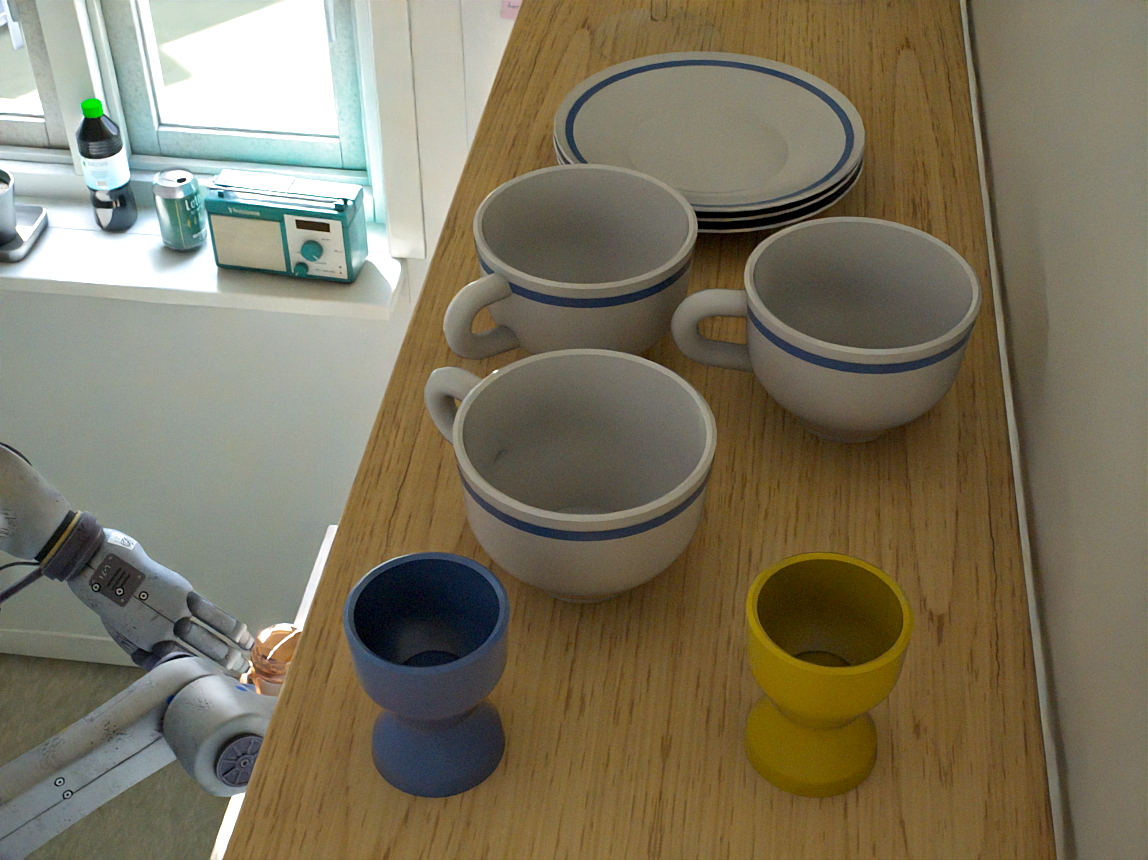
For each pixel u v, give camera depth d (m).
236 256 2.288
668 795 0.484
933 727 0.504
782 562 0.474
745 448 0.604
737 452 0.603
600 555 0.500
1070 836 0.486
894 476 0.593
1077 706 0.491
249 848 0.469
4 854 1.212
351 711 0.508
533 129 0.783
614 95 0.761
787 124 0.751
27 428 2.683
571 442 0.571
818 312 0.633
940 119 0.791
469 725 0.481
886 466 0.597
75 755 1.220
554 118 0.791
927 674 0.520
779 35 0.859
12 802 1.199
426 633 0.488
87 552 1.388
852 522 0.574
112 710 1.243
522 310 0.597
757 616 0.458
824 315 0.634
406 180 2.250
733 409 0.622
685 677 0.519
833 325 0.634
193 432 2.639
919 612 0.541
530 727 0.503
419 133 2.212
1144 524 0.431
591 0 0.890
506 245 0.644
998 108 0.762
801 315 0.631
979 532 0.570
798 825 0.476
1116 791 0.436
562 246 0.661
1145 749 0.411
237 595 2.890
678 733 0.502
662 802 0.482
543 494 0.568
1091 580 0.487
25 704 2.980
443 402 0.558
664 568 0.521
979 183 0.747
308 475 2.670
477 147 0.770
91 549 1.391
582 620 0.538
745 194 0.700
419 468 0.595
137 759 1.250
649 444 0.563
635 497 0.566
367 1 2.090
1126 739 0.430
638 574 0.512
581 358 0.552
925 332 0.620
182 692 1.238
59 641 3.029
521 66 0.832
